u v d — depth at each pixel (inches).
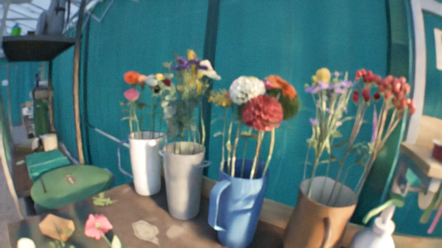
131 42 49.59
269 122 13.34
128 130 55.09
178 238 19.38
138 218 21.67
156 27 42.73
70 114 96.36
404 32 15.40
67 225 15.58
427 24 14.85
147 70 47.12
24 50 36.14
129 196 26.09
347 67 22.54
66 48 42.08
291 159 29.63
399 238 13.85
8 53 33.46
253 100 14.35
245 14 29.94
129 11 49.03
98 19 58.13
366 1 19.78
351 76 22.62
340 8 21.24
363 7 20.34
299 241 13.68
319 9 23.19
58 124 125.62
